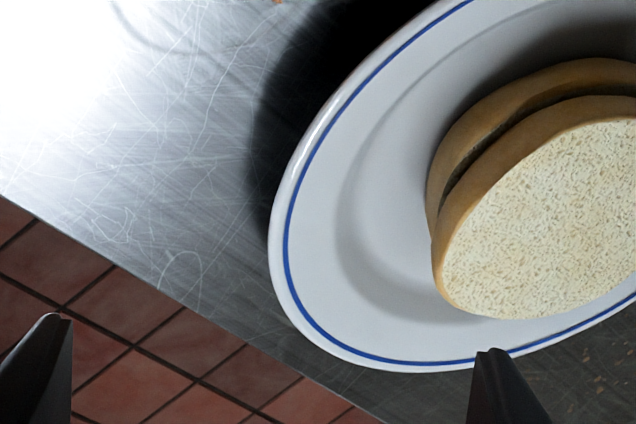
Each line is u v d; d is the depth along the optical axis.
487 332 0.550
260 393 2.178
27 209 0.438
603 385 0.652
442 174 0.465
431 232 0.481
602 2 0.452
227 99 0.435
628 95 0.462
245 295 0.508
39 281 1.817
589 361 0.631
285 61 0.433
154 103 0.426
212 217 0.472
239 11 0.412
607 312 0.566
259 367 2.128
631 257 0.500
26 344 0.125
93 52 0.403
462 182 0.452
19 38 0.390
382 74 0.424
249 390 2.162
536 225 0.465
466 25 0.423
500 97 0.453
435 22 0.414
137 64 0.412
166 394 2.092
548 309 0.505
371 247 0.500
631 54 0.476
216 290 0.500
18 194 0.432
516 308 0.497
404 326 0.527
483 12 0.421
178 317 1.973
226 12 0.410
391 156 0.469
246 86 0.434
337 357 0.557
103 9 0.393
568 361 0.624
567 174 0.451
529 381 0.625
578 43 0.462
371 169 0.470
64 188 0.438
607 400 0.664
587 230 0.479
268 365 2.132
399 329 0.527
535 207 0.457
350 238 0.488
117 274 1.862
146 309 1.935
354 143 0.445
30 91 0.405
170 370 2.054
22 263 1.782
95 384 2.014
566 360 0.623
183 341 2.016
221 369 2.097
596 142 0.444
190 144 0.444
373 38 0.439
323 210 0.462
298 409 2.248
